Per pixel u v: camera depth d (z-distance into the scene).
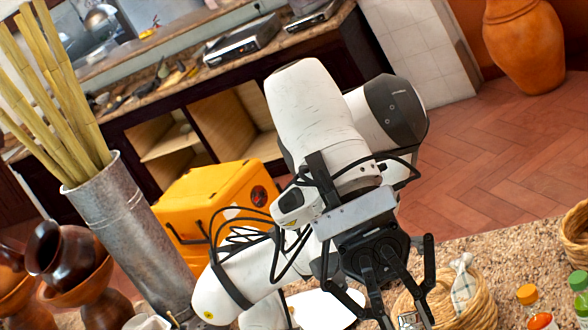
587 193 3.443
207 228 4.280
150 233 2.217
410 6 4.867
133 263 2.216
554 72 4.443
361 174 0.861
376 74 5.045
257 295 1.532
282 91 0.907
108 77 6.561
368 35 5.091
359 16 4.999
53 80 2.188
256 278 1.511
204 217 4.229
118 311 2.371
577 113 4.128
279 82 0.913
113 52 6.646
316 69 0.917
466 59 5.048
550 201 3.556
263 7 5.607
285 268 1.091
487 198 3.884
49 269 2.245
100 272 2.290
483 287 1.558
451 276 1.627
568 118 4.135
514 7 4.308
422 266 1.920
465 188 4.087
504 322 1.572
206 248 4.423
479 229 3.681
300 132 0.890
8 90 2.018
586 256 1.529
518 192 3.775
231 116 5.993
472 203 3.919
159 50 6.193
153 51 6.221
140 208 2.204
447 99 5.140
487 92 4.992
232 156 5.891
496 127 4.501
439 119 5.016
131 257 2.207
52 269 2.262
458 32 5.045
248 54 5.098
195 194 4.328
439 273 1.666
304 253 1.451
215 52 5.213
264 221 1.402
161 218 4.500
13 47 1.937
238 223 4.216
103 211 2.144
